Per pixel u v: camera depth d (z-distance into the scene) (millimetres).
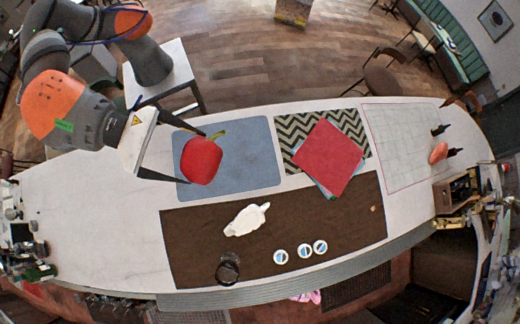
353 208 670
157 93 885
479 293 504
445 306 781
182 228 641
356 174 698
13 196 606
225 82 1962
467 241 980
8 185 568
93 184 660
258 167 690
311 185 685
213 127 716
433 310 853
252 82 1969
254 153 699
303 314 1499
